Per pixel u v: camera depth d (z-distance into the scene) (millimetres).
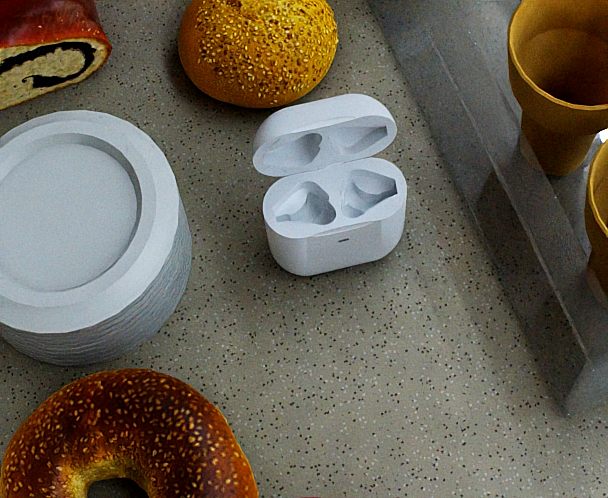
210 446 416
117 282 430
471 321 463
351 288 472
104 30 536
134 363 462
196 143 506
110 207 448
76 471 424
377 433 445
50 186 454
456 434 443
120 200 449
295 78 493
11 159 457
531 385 449
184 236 463
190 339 466
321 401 451
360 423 447
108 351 454
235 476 414
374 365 457
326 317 467
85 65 515
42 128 461
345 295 471
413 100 510
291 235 436
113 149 456
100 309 429
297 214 451
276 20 489
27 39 486
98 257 439
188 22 504
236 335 465
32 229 446
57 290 432
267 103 498
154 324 461
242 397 454
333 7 535
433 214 485
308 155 446
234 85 492
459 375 453
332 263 461
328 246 447
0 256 441
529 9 438
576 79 471
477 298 467
